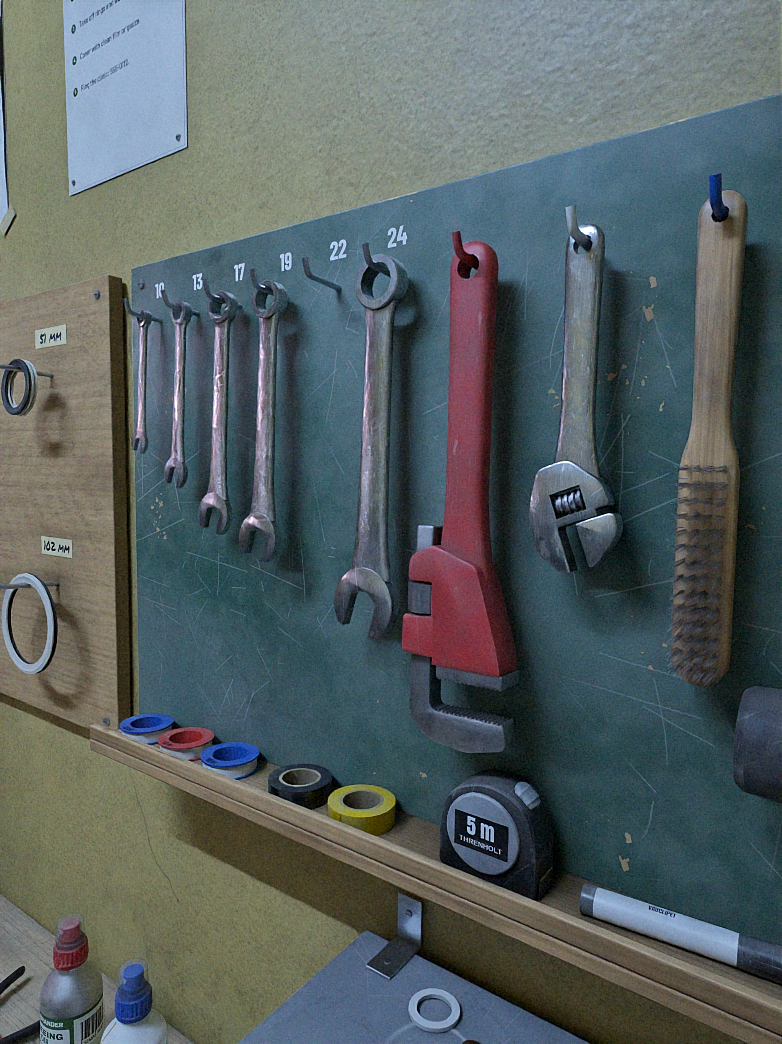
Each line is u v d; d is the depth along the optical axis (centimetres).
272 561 61.9
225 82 64.7
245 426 62.9
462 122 50.6
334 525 57.3
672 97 42.2
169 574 70.8
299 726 61.2
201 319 65.5
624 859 44.6
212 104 65.9
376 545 50.7
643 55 43.0
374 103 55.0
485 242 47.7
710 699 40.9
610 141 42.3
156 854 79.0
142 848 80.6
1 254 91.2
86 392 77.7
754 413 38.7
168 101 69.4
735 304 36.1
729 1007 34.8
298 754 61.5
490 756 50.0
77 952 70.8
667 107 42.4
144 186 72.7
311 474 58.5
